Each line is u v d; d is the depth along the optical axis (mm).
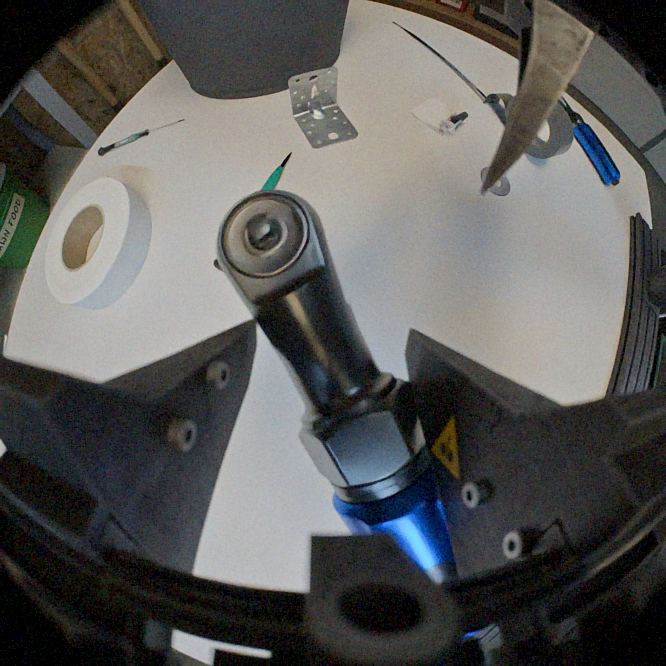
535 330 309
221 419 72
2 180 245
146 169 304
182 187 304
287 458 292
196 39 181
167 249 299
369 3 344
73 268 256
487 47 345
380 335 302
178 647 257
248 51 221
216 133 310
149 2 98
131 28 408
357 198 310
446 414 74
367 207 309
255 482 289
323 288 83
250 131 311
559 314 312
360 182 311
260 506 287
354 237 307
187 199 303
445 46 338
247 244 84
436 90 326
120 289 280
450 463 69
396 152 315
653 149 1055
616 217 330
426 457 85
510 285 311
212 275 299
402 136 317
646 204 341
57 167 482
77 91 441
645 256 297
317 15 194
